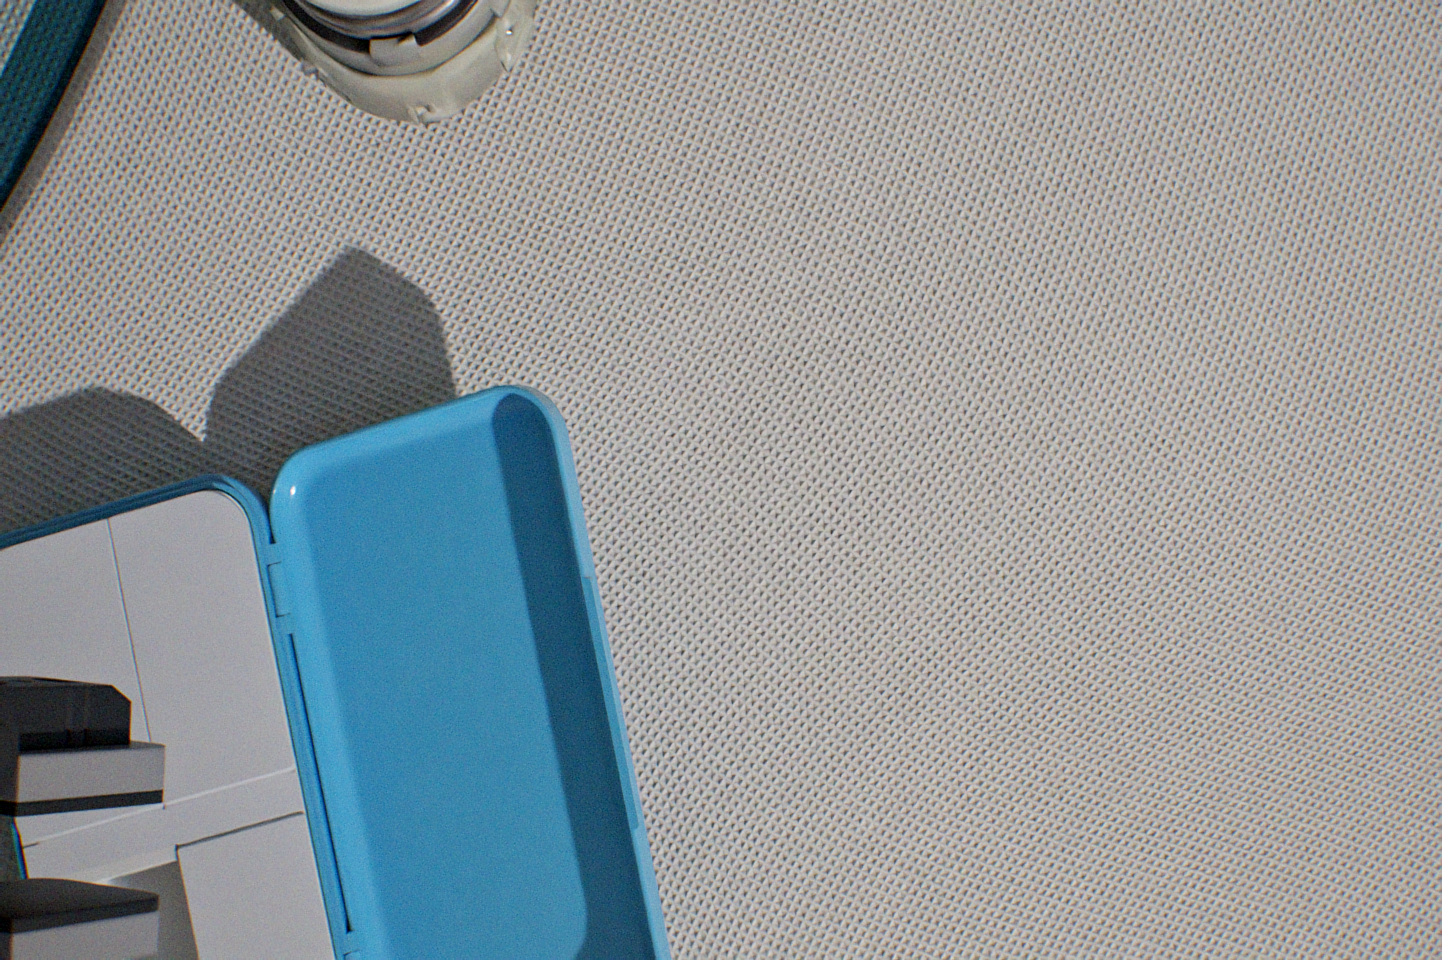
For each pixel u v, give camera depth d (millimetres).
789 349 419
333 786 408
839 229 420
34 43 415
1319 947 423
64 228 413
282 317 415
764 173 419
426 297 416
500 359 416
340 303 416
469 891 407
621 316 418
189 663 398
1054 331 421
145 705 398
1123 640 422
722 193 419
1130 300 422
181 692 398
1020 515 421
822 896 419
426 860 409
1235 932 422
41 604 398
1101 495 422
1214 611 422
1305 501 423
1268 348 423
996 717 420
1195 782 422
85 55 414
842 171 420
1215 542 422
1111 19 422
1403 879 423
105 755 351
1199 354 422
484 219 417
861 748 419
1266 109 423
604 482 417
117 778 354
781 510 419
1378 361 424
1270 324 423
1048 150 422
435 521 406
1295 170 423
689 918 418
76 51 415
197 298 414
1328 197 424
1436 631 424
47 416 413
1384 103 423
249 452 415
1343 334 424
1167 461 422
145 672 398
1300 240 423
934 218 421
